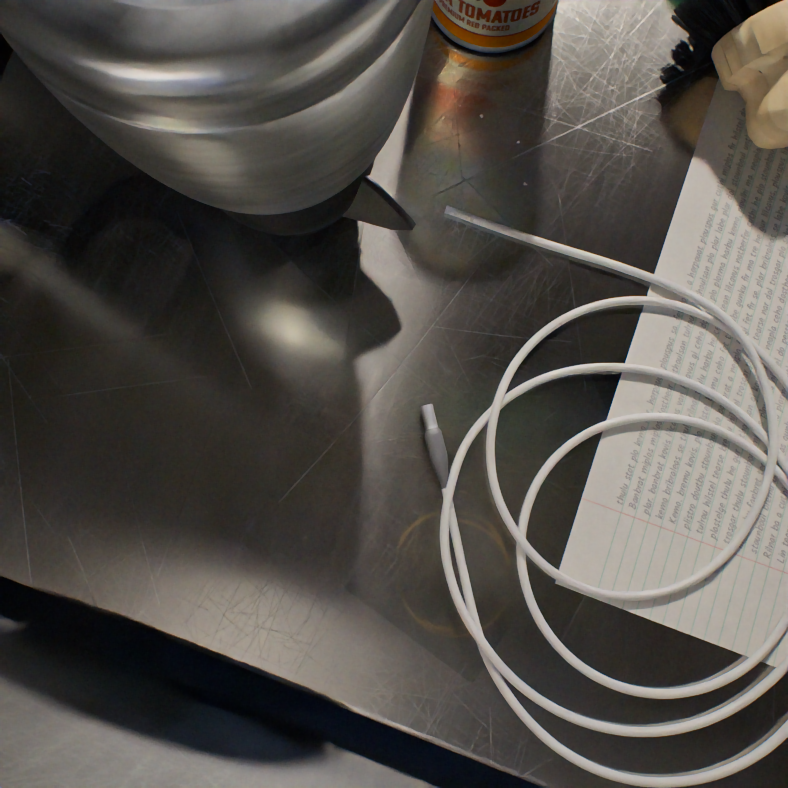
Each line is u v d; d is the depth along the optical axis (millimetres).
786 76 380
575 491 384
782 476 381
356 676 369
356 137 259
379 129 271
